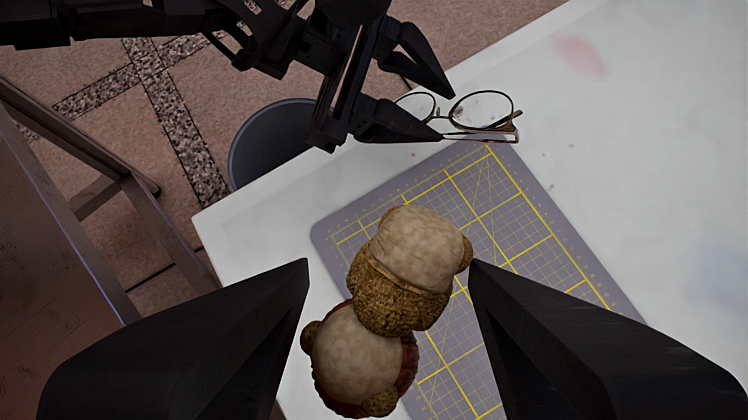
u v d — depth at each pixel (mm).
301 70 1240
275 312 116
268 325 111
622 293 441
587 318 93
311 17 360
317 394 446
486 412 423
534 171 488
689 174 471
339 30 368
